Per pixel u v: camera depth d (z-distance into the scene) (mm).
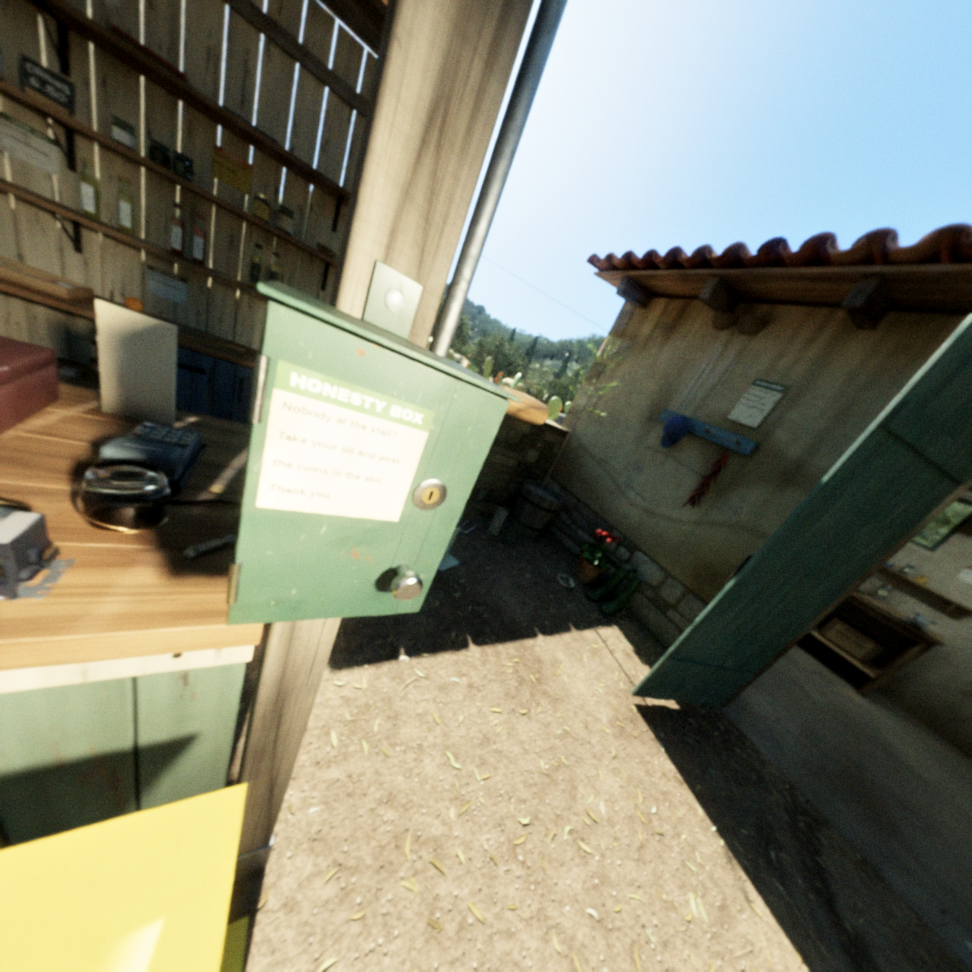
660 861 1174
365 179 245
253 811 646
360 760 1061
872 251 1581
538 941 878
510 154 302
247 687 1104
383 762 1083
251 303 1814
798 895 1274
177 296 1674
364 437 223
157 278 1612
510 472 3441
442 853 949
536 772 1262
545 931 900
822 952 1138
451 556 2311
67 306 1306
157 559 396
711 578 2238
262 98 1470
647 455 2747
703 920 1075
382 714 1210
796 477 1945
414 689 1347
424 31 220
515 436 3203
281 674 480
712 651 1746
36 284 1289
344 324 180
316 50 1467
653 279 2591
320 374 191
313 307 170
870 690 3182
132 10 1234
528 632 1958
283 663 470
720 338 2400
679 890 1120
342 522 251
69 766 409
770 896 1228
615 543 2911
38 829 439
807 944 1140
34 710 352
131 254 1538
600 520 3044
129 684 386
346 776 1010
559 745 1401
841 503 1371
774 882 1279
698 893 1137
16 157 1286
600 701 1720
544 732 1424
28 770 386
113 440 459
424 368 217
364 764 1056
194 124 1427
